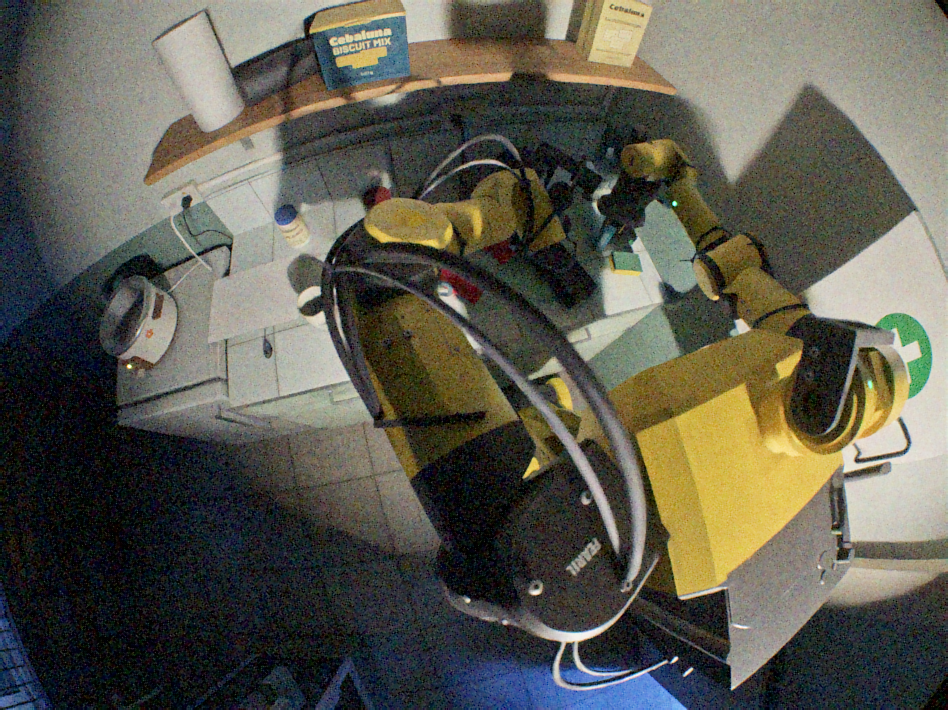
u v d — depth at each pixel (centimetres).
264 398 72.4
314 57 41.6
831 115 20.6
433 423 19.5
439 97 68.1
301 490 139.7
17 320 56.7
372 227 25.6
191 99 34.7
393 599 124.2
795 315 29.1
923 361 12.0
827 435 10.1
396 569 129.4
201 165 61.3
